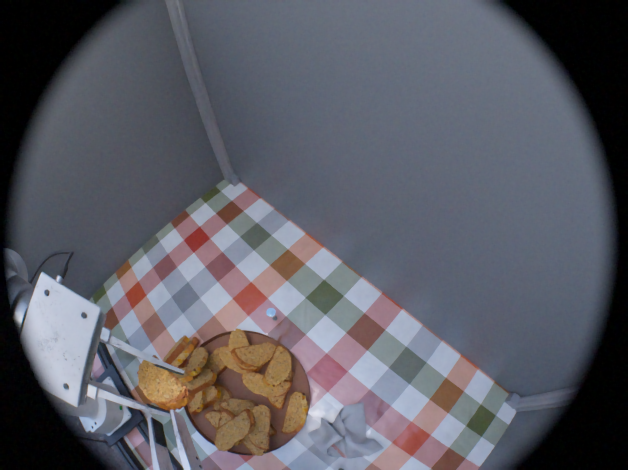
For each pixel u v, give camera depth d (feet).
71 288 1.938
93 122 1.419
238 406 1.603
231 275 2.289
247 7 0.993
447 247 1.244
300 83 1.211
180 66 1.710
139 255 2.457
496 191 0.833
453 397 1.611
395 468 1.366
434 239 1.285
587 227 0.555
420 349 1.853
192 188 2.642
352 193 1.561
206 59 1.620
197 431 1.527
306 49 1.013
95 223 1.908
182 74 1.776
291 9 0.868
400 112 0.941
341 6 0.727
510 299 1.075
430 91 0.777
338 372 1.821
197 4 1.172
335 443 1.494
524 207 0.764
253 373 1.695
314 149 1.534
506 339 1.256
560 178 0.574
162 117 1.903
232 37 1.255
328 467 1.423
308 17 0.858
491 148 0.742
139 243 2.460
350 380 1.782
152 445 0.568
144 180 2.130
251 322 2.061
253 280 2.254
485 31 0.469
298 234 2.467
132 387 1.740
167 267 2.364
